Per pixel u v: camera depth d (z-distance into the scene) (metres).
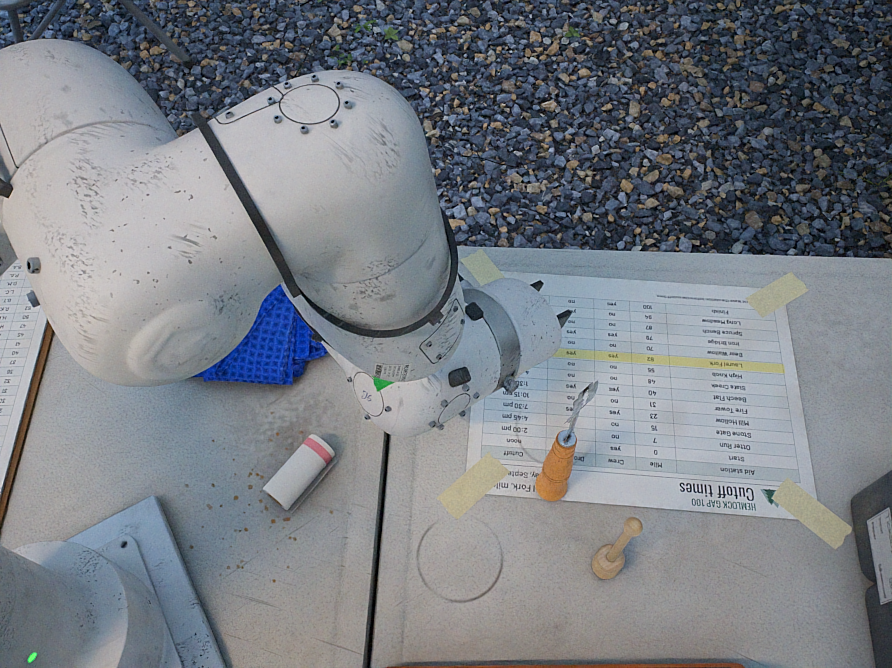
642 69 1.928
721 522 0.598
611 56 1.952
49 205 0.275
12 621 0.395
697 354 0.672
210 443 0.636
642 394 0.653
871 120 1.827
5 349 0.677
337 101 0.288
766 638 0.555
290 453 0.631
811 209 1.693
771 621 0.561
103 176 0.277
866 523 0.570
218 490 0.616
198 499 0.612
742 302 0.699
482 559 0.586
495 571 0.581
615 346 0.677
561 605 0.568
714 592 0.571
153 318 0.268
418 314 0.376
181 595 0.564
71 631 0.455
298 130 0.280
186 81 1.921
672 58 1.949
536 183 1.743
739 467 0.619
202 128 0.283
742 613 0.564
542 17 2.032
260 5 2.069
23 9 2.067
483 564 0.584
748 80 1.908
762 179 1.729
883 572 0.539
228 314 0.287
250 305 0.298
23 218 0.282
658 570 0.580
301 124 0.281
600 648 0.553
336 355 0.521
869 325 0.686
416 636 0.558
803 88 1.888
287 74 1.939
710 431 0.635
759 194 1.720
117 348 0.270
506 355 0.521
